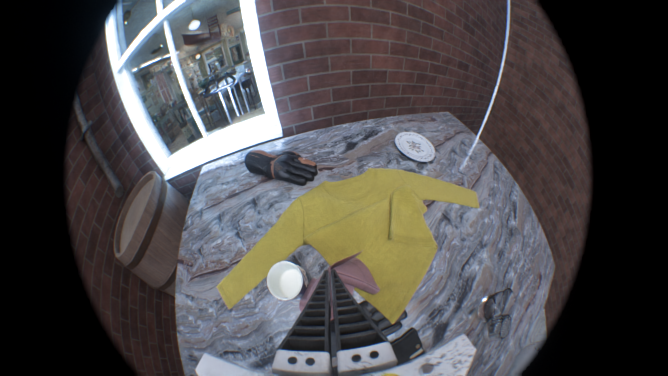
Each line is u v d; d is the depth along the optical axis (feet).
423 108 2.860
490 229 1.034
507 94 2.321
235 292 0.961
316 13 1.358
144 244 0.794
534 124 1.449
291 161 1.759
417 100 2.686
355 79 2.182
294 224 1.355
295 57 1.745
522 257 0.616
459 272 0.889
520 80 1.485
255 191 1.689
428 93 2.601
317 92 2.203
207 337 0.615
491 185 1.396
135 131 1.196
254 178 1.826
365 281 0.505
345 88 2.259
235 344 0.649
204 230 1.358
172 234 1.286
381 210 1.366
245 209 1.534
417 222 1.249
